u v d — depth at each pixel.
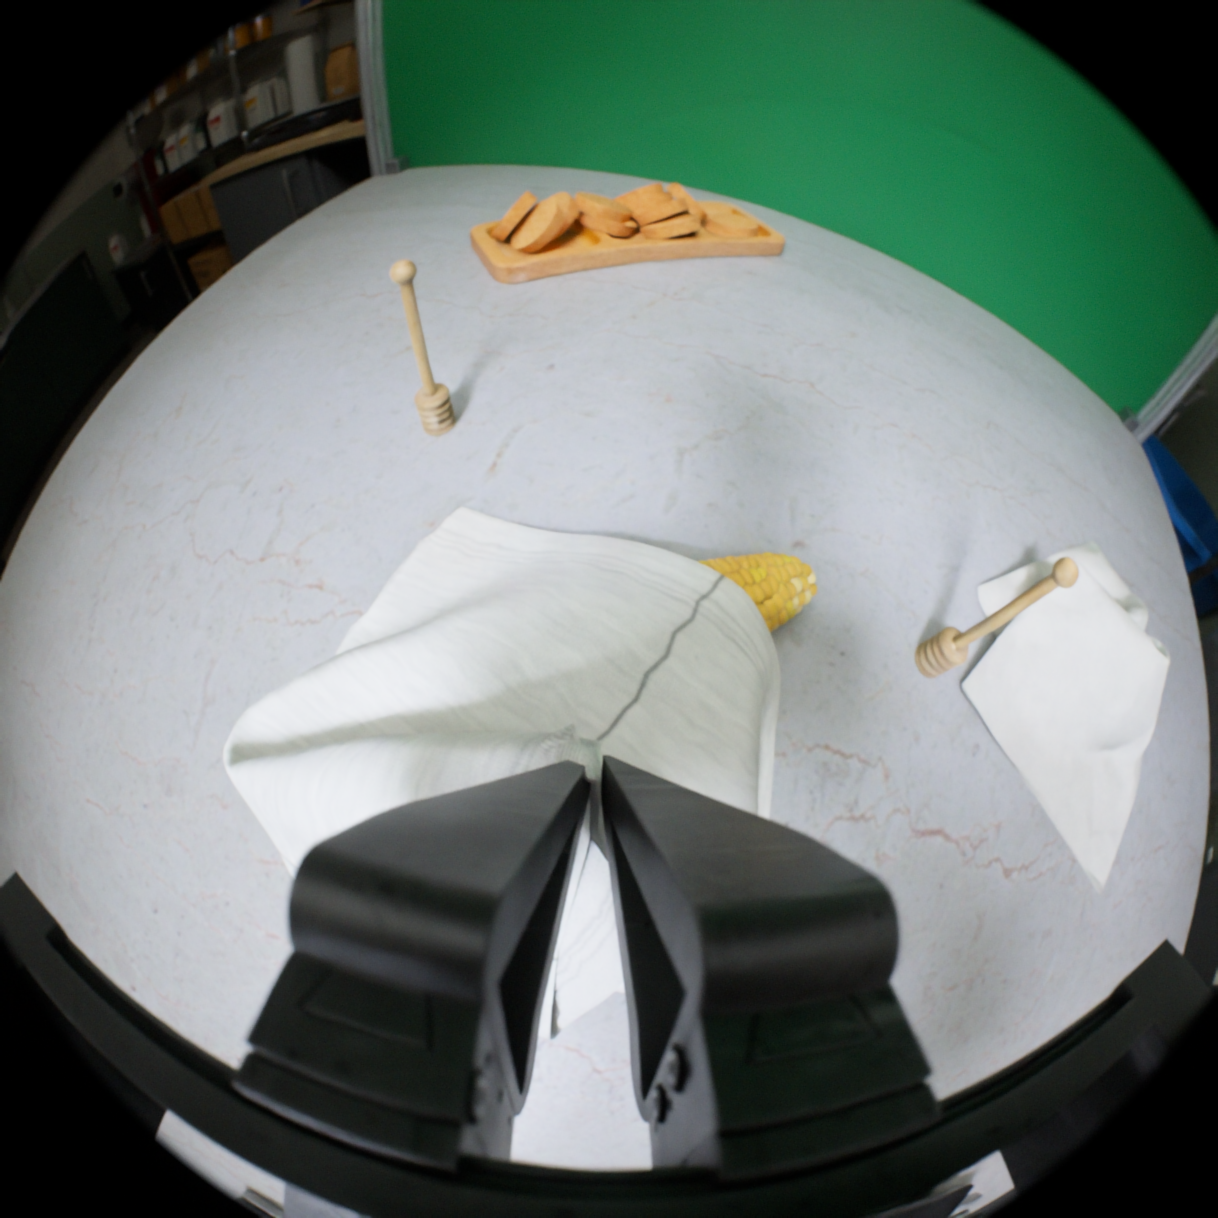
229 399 0.268
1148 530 0.327
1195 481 0.588
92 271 0.828
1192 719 0.235
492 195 0.424
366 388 0.273
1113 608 0.187
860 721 0.215
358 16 0.178
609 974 0.133
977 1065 0.133
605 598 0.171
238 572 0.215
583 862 0.129
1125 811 0.191
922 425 0.308
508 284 0.330
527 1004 0.054
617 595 0.172
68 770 0.147
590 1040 0.149
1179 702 0.241
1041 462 0.322
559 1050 0.146
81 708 0.166
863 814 0.197
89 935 0.106
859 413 0.301
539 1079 0.138
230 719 0.185
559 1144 0.121
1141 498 0.350
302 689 0.151
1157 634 0.267
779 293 0.360
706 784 0.154
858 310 0.369
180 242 0.991
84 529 0.213
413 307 0.185
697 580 0.181
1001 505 0.287
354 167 0.749
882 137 0.309
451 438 0.259
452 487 0.246
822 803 0.199
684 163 0.440
